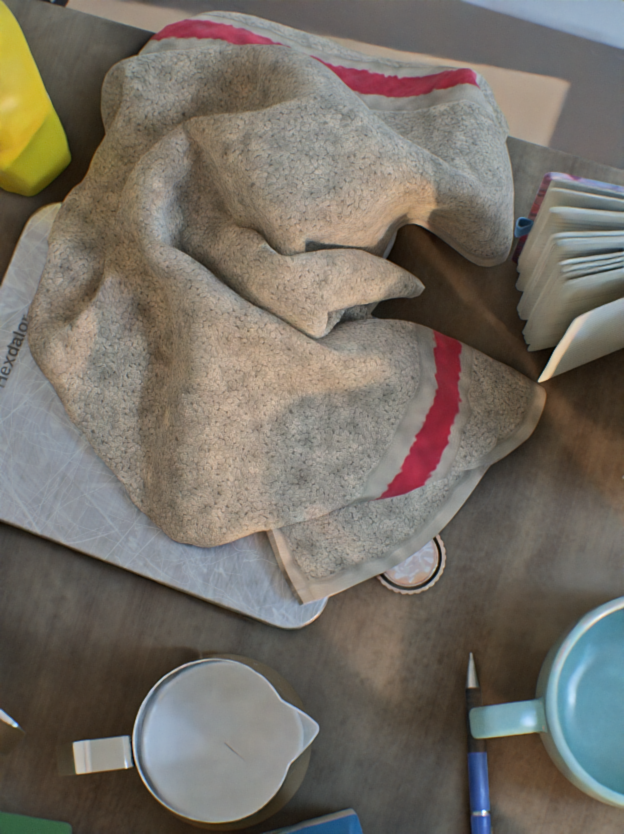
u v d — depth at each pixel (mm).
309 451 1126
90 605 1162
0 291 1170
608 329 1085
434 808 1146
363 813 1146
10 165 1139
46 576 1165
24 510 1152
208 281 1100
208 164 1121
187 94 1167
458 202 1120
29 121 1078
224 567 1147
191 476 1118
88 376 1138
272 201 1077
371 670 1157
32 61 1065
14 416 1159
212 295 1096
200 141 1112
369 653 1159
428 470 1133
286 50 1142
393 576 1161
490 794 1147
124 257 1149
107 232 1163
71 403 1142
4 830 1133
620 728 1145
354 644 1159
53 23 1211
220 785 1147
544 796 1147
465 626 1161
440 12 1300
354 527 1147
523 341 1184
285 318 1104
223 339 1104
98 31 1210
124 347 1137
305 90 1095
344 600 1163
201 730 1151
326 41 1224
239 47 1163
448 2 1279
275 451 1124
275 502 1122
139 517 1151
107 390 1142
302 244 1084
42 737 1152
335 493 1124
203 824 1076
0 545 1167
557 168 1198
